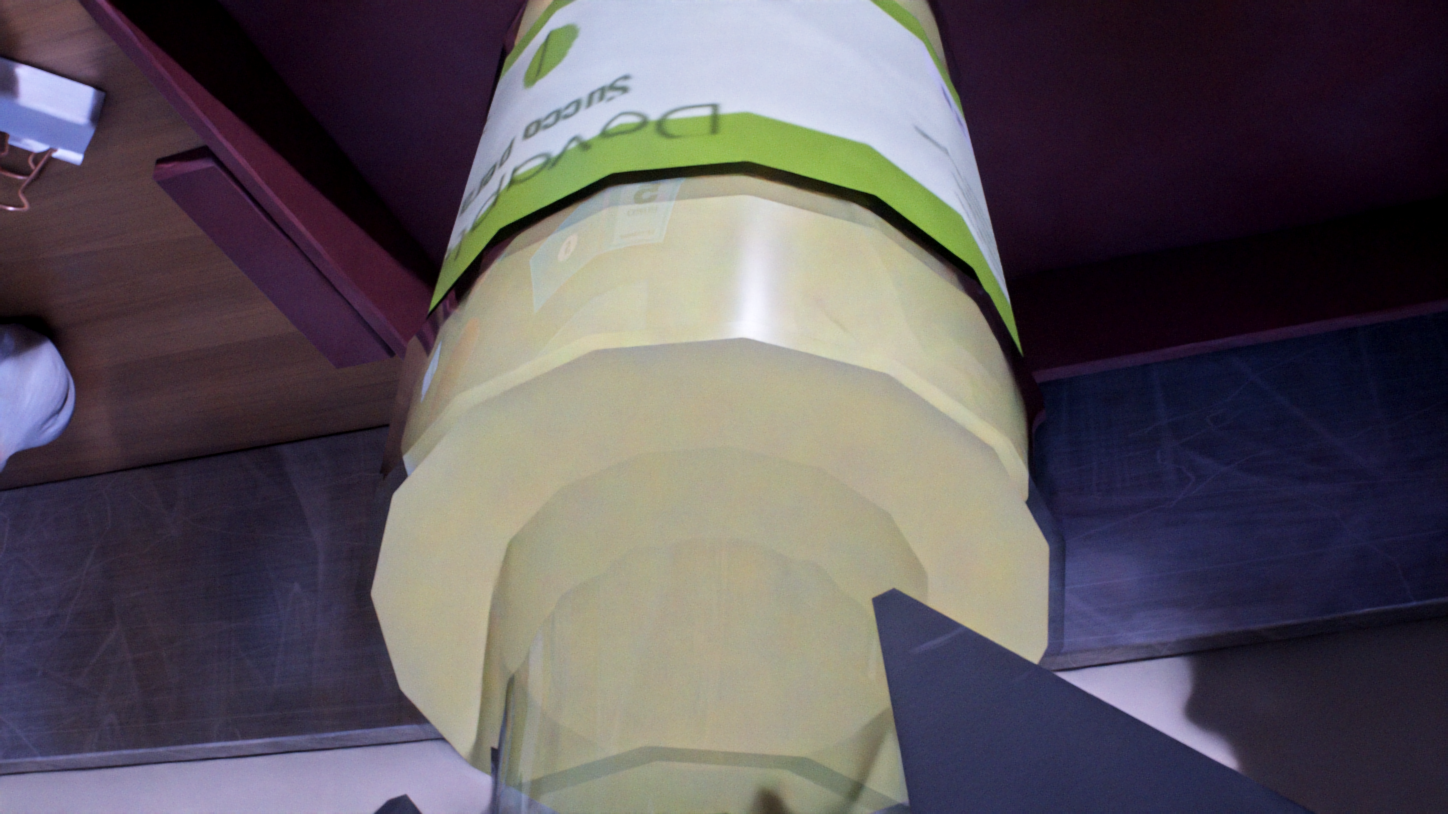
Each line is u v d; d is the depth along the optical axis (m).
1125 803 0.067
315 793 0.568
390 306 0.494
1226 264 0.505
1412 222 0.490
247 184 0.436
